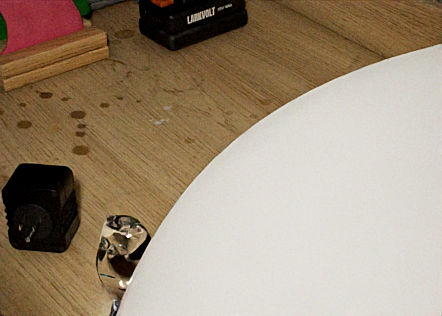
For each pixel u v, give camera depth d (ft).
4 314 3.546
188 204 0.692
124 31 5.119
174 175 4.122
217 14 4.960
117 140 4.350
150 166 4.183
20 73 4.729
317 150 0.649
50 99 4.651
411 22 4.531
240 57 4.836
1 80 4.719
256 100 4.527
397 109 0.639
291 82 4.626
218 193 0.678
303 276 0.603
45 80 4.789
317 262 0.602
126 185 4.091
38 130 4.454
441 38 4.418
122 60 4.889
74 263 3.734
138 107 4.547
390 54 4.697
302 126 0.673
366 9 4.735
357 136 0.639
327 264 0.598
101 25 5.186
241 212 0.654
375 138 0.630
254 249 0.631
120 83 4.722
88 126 4.452
